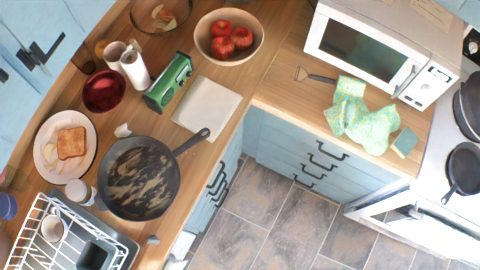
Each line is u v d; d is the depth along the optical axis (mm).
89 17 641
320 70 1125
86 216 953
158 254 923
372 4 887
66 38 604
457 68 825
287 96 1091
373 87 1105
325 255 1774
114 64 1031
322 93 1095
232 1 1196
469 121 987
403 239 1586
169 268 1091
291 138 1291
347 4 883
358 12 876
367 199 1474
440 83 885
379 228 1612
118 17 1208
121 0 1175
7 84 496
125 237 933
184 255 1639
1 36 452
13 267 882
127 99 1088
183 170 1009
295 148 1364
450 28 872
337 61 1084
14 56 507
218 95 1084
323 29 978
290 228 1830
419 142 1038
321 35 1008
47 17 522
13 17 440
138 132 1049
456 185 948
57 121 1035
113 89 1098
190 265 1758
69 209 936
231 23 1149
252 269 1753
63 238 864
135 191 980
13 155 957
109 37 1176
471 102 957
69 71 1088
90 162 983
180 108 1063
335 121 1055
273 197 1890
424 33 858
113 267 863
